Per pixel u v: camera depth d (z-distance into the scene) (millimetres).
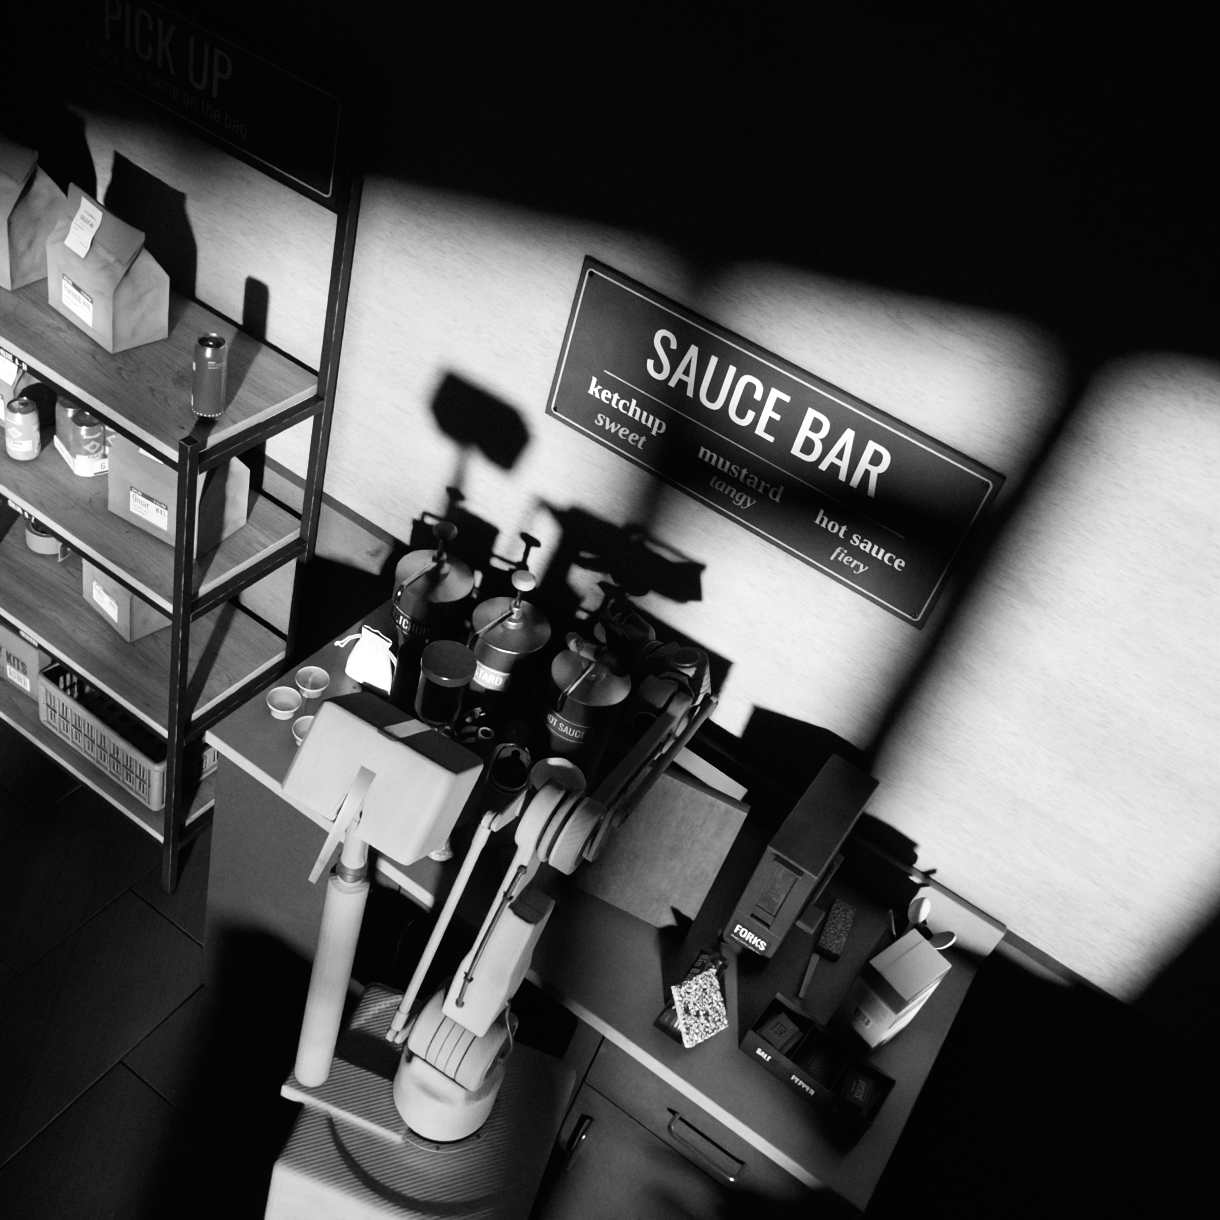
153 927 2957
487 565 2504
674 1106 2043
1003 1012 2316
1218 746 1858
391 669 2465
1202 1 1454
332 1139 1818
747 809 1947
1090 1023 2220
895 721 2148
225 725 2267
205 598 2509
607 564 2334
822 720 2231
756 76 1771
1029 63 1579
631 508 2243
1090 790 2006
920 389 1852
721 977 2121
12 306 2421
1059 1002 2235
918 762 2161
